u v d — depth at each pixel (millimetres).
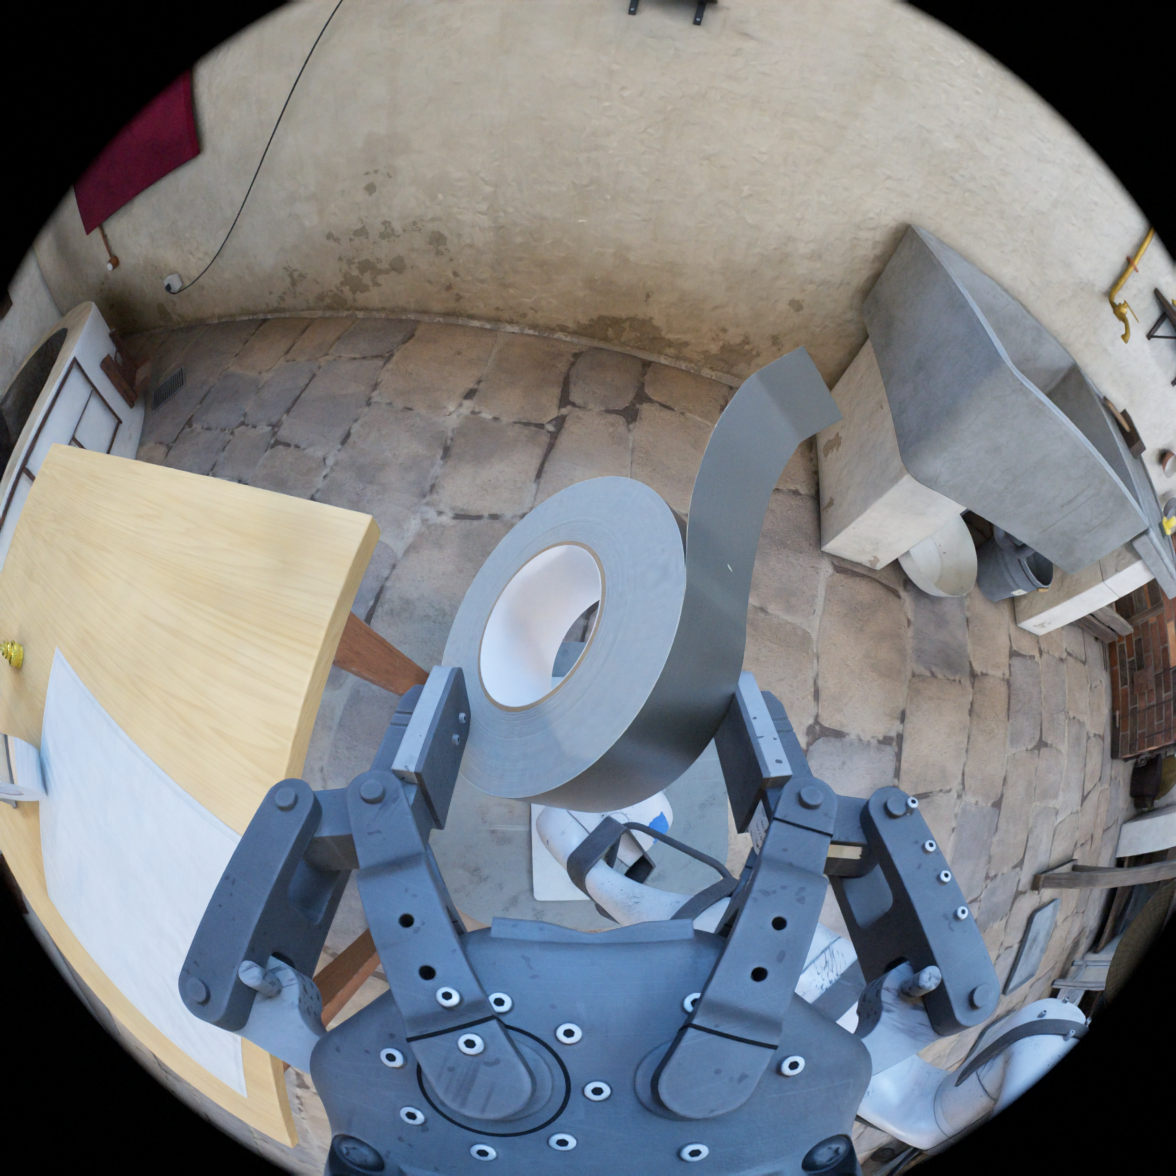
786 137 591
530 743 102
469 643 141
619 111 627
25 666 187
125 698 225
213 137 436
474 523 1111
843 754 1005
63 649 216
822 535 1202
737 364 1332
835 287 952
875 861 71
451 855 587
